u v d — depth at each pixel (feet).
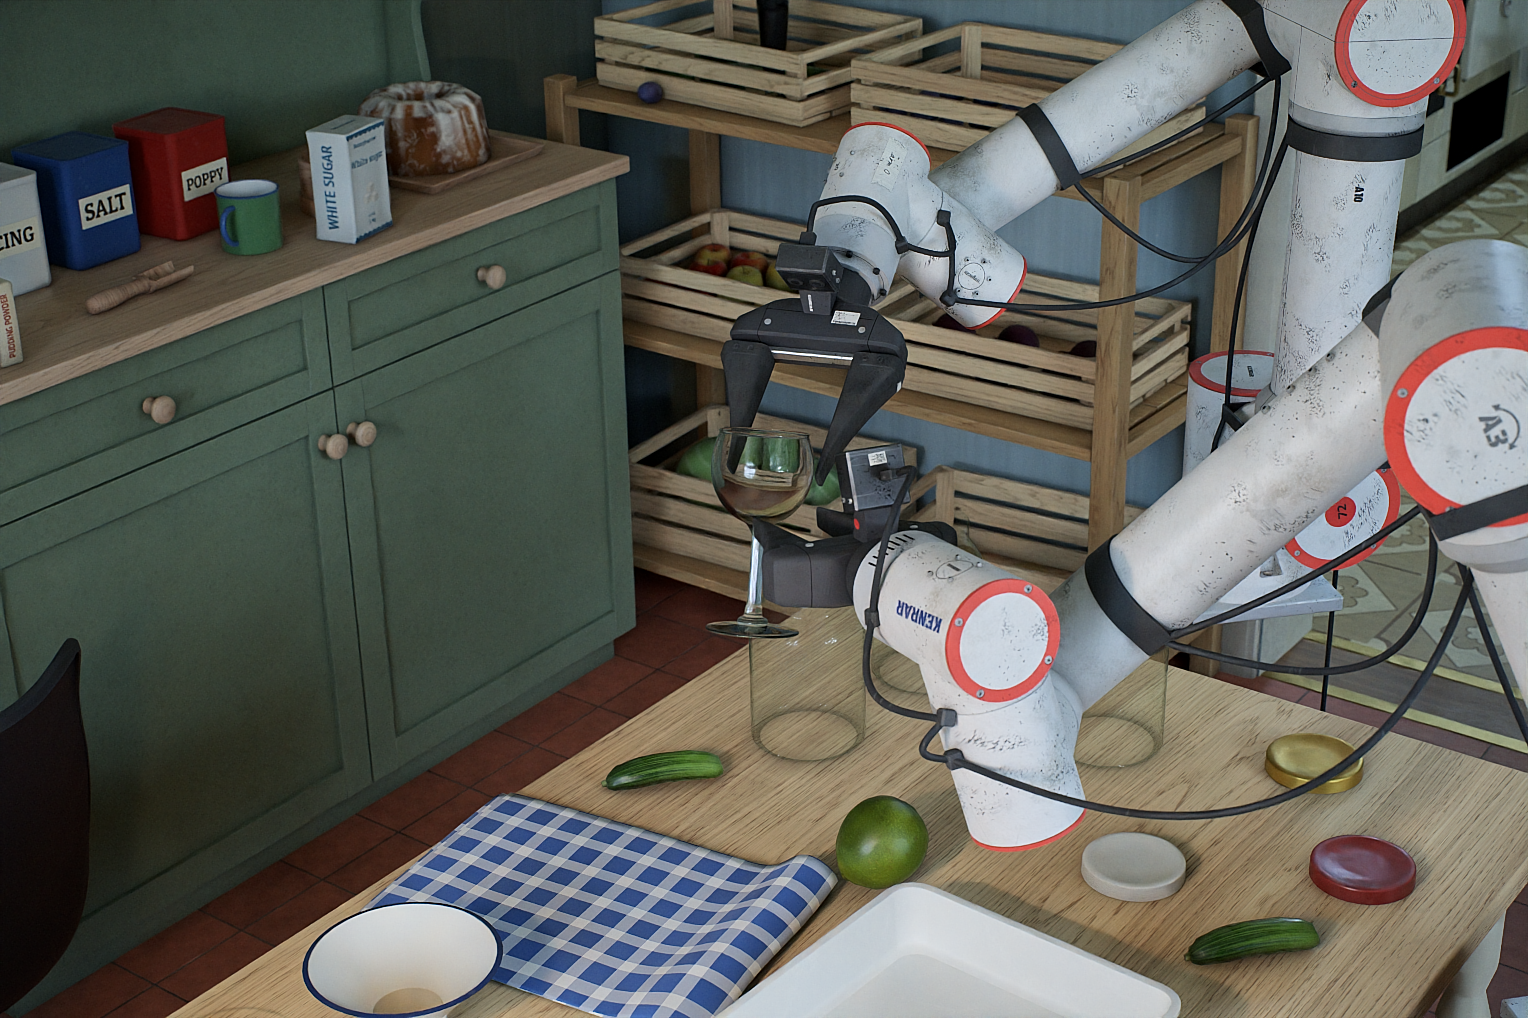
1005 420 11.175
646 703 12.191
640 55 11.873
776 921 5.809
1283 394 4.860
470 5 12.585
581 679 12.441
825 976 5.572
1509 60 19.817
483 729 11.893
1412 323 4.273
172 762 9.998
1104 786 6.495
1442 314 4.197
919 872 6.119
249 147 11.426
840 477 5.204
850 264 6.163
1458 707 12.009
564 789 6.529
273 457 10.058
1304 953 5.764
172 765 10.003
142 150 10.184
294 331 9.984
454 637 11.321
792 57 11.214
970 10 11.989
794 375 11.764
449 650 11.314
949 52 12.153
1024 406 11.171
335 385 10.223
